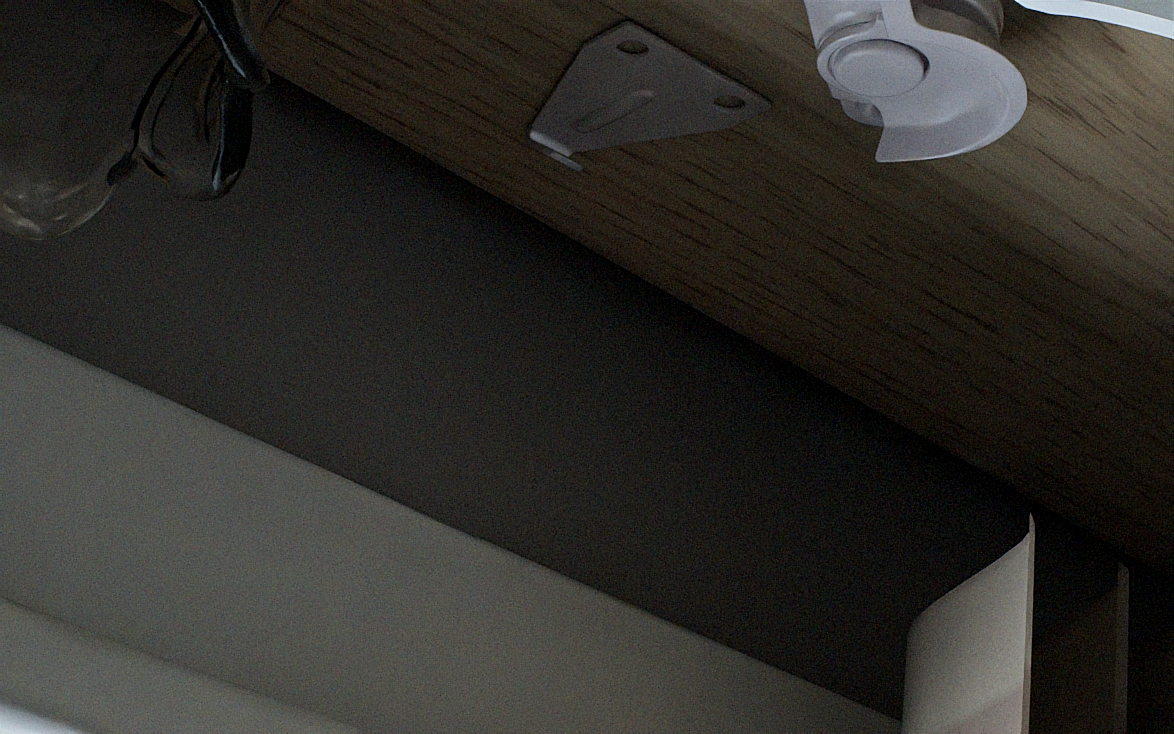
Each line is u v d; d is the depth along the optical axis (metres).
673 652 0.427
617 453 0.453
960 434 0.505
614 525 0.446
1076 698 0.394
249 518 0.365
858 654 0.488
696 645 0.433
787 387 0.501
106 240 0.378
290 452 0.392
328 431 0.400
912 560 0.514
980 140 0.364
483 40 0.386
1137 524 0.541
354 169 0.426
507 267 0.448
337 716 0.364
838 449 0.507
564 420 0.445
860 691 0.484
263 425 0.389
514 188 0.428
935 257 0.438
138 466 0.352
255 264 0.400
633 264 0.450
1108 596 0.393
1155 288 0.441
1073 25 0.368
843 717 0.458
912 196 0.419
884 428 0.522
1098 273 0.438
